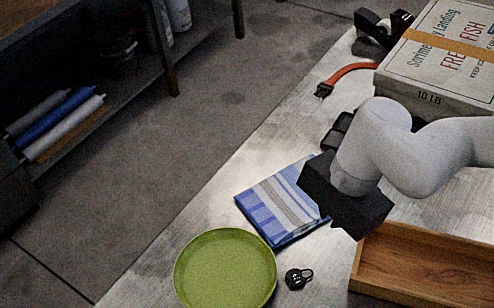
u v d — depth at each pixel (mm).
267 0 3316
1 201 1966
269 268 948
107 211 2193
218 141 2434
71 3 1818
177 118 2578
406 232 948
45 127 2263
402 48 1170
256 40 3004
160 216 2148
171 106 2648
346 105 1261
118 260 2013
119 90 2466
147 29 2559
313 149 1166
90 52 2723
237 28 2974
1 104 2473
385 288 858
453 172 611
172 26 2747
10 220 2045
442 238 922
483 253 911
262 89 2679
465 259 926
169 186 2262
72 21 2696
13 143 2200
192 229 1039
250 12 3230
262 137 1208
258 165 1146
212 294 927
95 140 2517
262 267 957
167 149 2427
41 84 2559
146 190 2257
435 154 586
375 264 935
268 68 2803
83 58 2689
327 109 1257
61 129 2226
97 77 2558
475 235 971
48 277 1987
